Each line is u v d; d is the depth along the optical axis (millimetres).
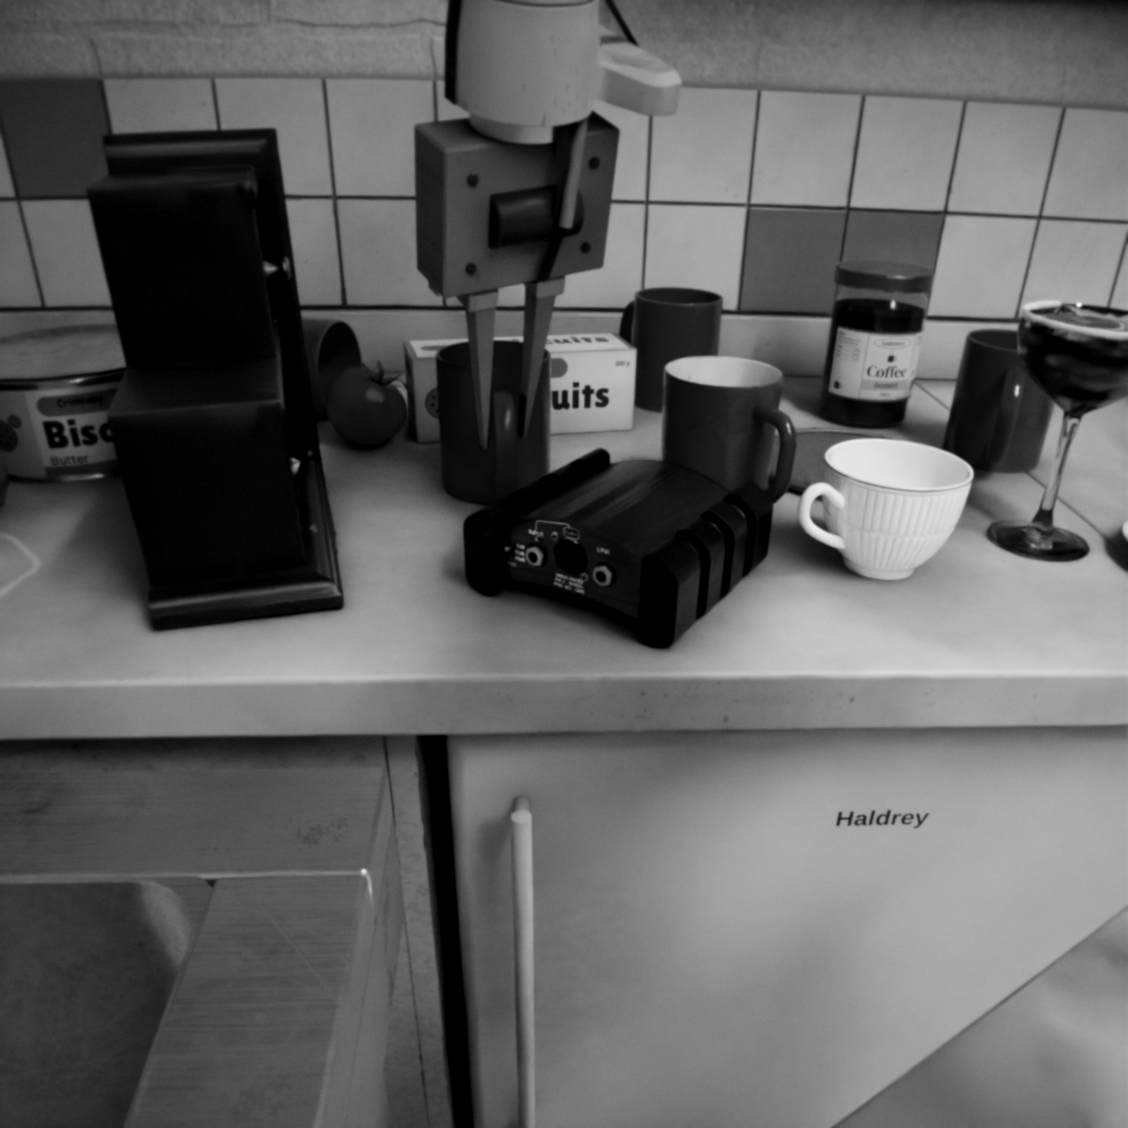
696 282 970
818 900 654
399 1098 750
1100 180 934
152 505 516
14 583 580
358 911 363
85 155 873
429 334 975
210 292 554
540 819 601
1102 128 908
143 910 383
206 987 330
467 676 504
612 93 493
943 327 999
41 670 498
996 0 853
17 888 373
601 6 841
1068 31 868
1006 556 649
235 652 517
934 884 653
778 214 938
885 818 617
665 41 859
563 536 537
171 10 822
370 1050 377
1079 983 313
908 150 912
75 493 702
